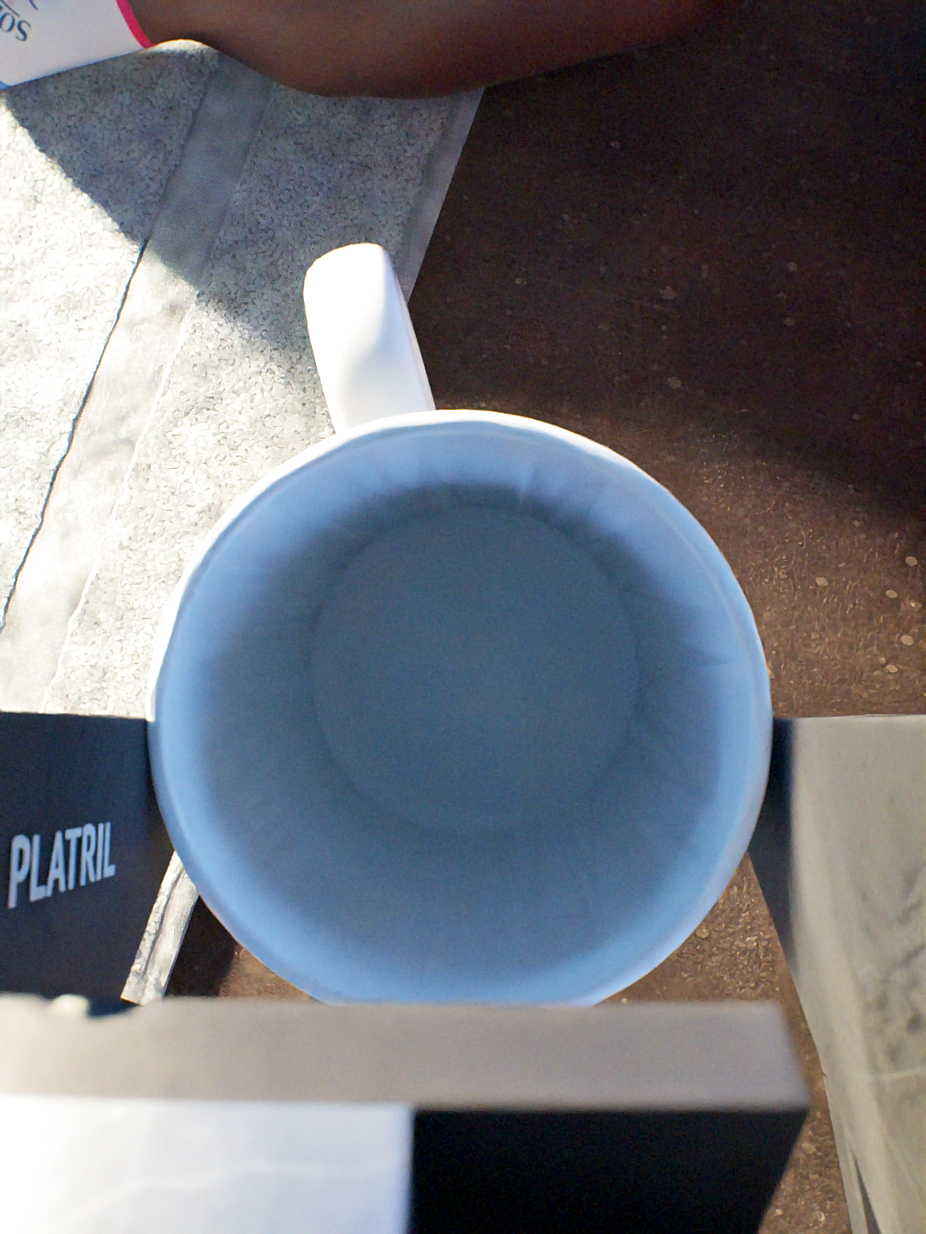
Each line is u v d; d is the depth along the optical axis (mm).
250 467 274
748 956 266
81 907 99
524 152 285
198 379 276
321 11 234
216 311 277
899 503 276
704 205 284
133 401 275
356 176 280
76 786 98
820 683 272
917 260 282
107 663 269
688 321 281
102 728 105
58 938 93
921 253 282
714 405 279
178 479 273
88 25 253
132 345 277
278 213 280
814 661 273
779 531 276
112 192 280
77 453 274
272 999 266
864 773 93
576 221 283
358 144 281
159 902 264
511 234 283
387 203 280
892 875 86
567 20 240
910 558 275
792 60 287
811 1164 262
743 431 278
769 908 121
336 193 280
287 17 237
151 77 283
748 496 276
